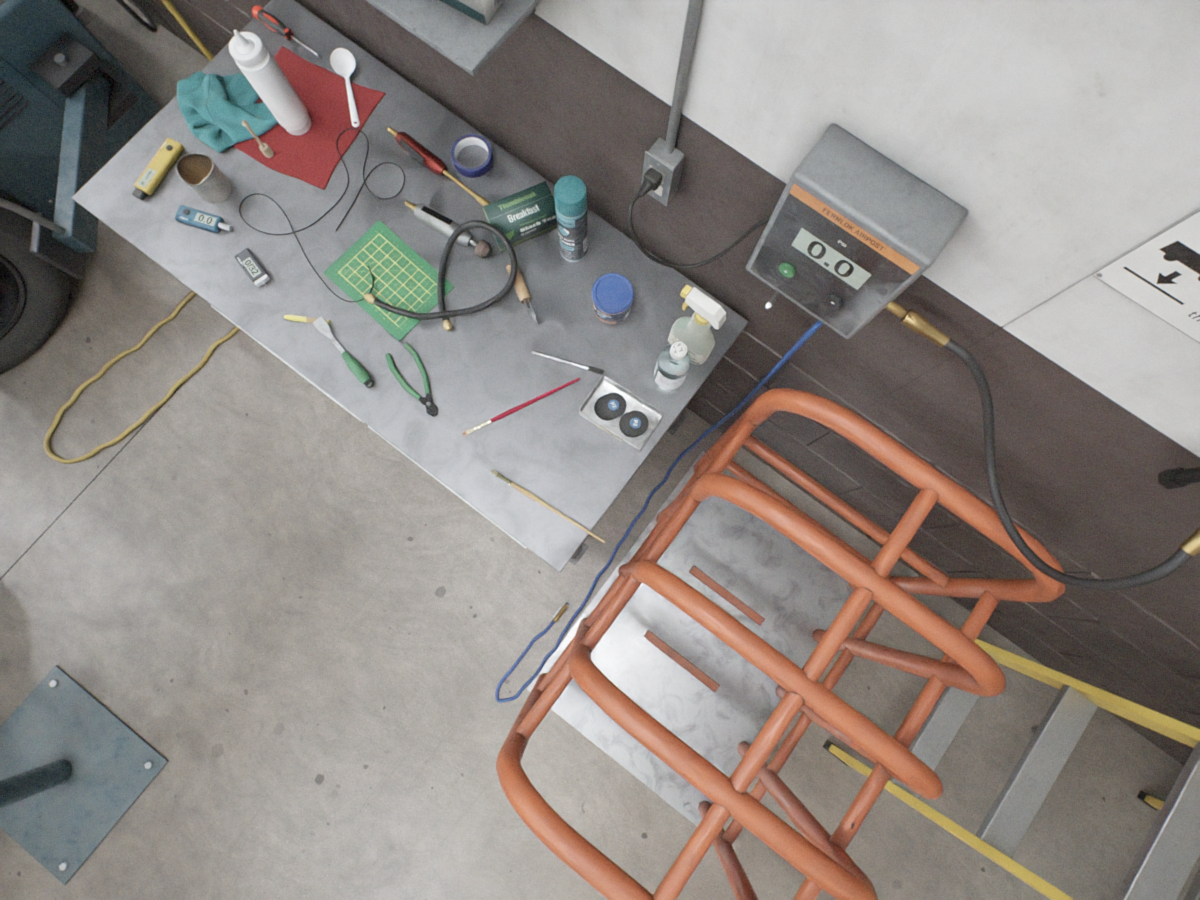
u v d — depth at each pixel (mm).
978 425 1251
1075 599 1615
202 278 1451
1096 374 950
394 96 1541
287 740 2120
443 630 2190
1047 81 662
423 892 2046
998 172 780
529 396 1414
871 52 756
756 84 902
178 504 2252
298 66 1549
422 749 2121
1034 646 2096
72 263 2061
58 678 2137
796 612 2214
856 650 1832
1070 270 830
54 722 2113
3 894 2030
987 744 2152
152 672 2152
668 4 886
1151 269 757
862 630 1905
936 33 692
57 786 2079
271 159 1504
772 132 958
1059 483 1242
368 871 2054
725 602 2216
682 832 2089
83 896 2031
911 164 849
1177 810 1296
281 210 1483
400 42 1454
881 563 1167
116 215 1474
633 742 2130
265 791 2092
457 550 2238
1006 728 2162
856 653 1839
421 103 1539
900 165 861
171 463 2277
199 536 2234
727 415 1979
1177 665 1564
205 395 2323
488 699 2152
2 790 1856
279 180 1497
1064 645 1922
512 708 2148
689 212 1274
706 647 2188
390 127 1502
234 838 2066
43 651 2159
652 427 1402
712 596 2219
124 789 2080
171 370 2338
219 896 2036
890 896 2065
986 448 1113
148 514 2244
